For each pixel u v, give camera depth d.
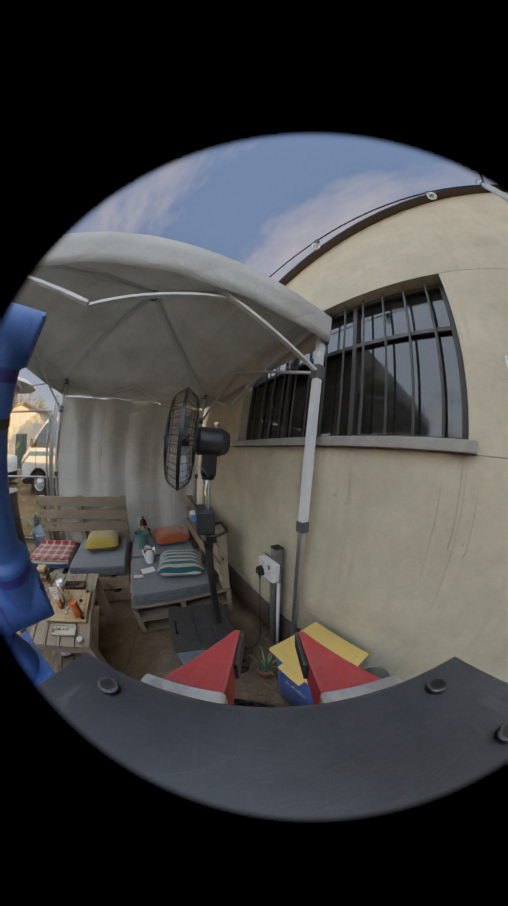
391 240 0.506
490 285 0.284
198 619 0.858
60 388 0.715
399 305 0.665
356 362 0.842
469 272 0.320
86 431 1.142
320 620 0.874
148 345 1.149
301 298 0.635
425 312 0.586
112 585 0.889
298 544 0.861
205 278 0.354
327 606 0.846
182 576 1.187
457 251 0.303
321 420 1.019
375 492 0.707
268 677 0.755
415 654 0.513
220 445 0.794
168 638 0.827
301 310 0.649
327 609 0.845
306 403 1.026
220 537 1.249
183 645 0.627
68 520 1.006
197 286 0.635
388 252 0.545
